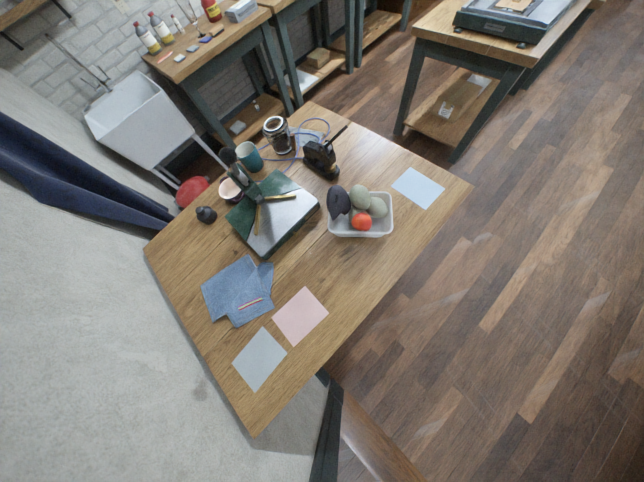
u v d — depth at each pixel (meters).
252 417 0.464
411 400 1.093
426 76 1.988
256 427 0.456
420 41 1.099
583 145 1.434
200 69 1.227
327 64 2.079
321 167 0.661
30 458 0.220
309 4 1.420
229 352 0.529
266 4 1.265
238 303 0.548
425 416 1.055
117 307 0.480
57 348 0.323
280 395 0.472
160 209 0.954
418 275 1.326
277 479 0.440
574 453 0.893
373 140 0.698
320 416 0.792
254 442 0.475
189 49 1.192
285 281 0.572
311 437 0.647
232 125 1.945
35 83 1.102
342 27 2.346
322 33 2.181
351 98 2.054
